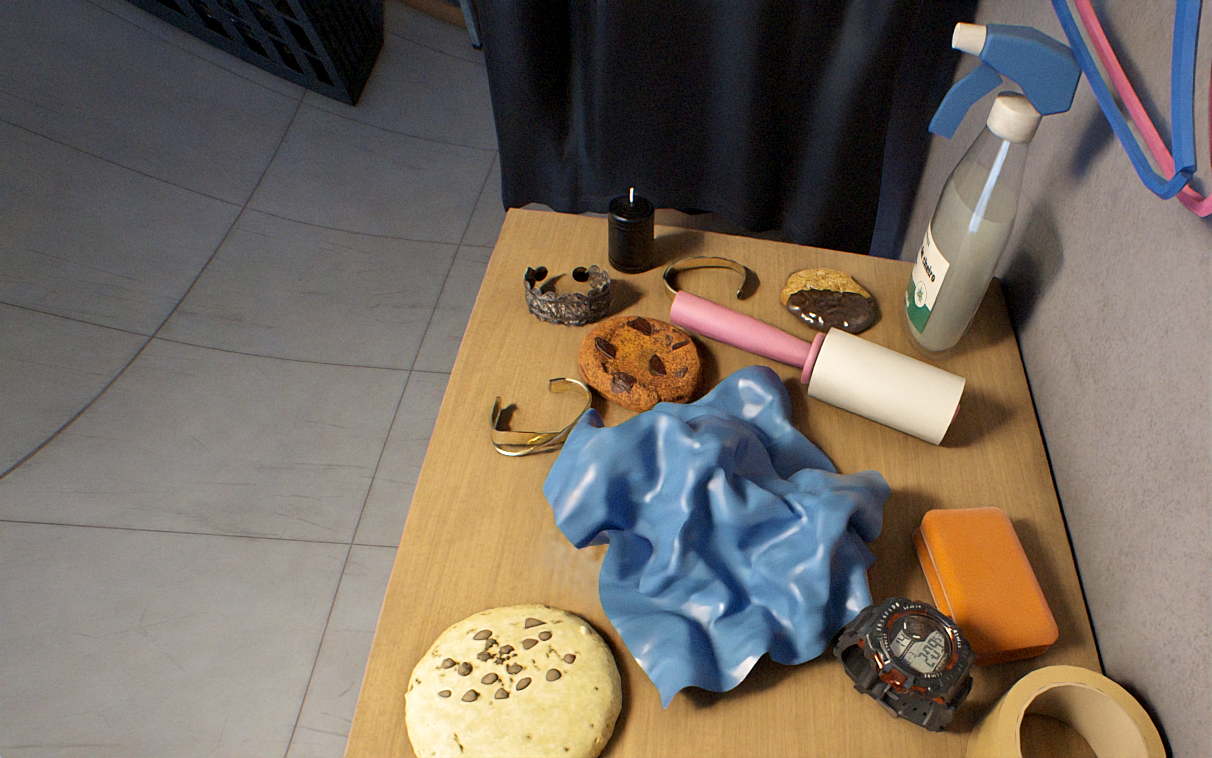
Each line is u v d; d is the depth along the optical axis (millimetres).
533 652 386
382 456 1424
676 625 412
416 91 2069
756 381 511
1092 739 443
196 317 1501
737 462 445
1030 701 402
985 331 634
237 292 1557
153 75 1816
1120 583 474
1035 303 617
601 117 765
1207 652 391
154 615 1182
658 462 426
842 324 586
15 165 1592
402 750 362
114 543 1232
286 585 1248
